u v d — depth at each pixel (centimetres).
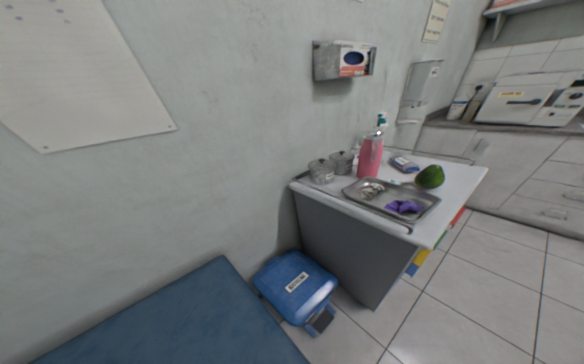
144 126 36.7
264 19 41.4
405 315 92.7
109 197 38.9
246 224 69.9
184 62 36.2
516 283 101.8
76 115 30.5
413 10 72.1
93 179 35.9
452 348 80.3
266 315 46.3
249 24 40.1
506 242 125.8
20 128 27.6
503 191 131.8
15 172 29.5
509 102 104.1
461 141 132.4
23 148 28.9
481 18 117.5
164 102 37.2
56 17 25.2
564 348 77.3
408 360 78.1
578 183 105.6
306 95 58.9
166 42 33.3
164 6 31.2
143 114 35.7
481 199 144.3
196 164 47.2
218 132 46.9
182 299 51.1
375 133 54.2
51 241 36.4
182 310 48.6
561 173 107.9
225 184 55.5
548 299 93.7
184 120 40.9
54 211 34.6
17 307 37.9
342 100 70.9
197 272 58.5
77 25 26.5
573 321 85.0
